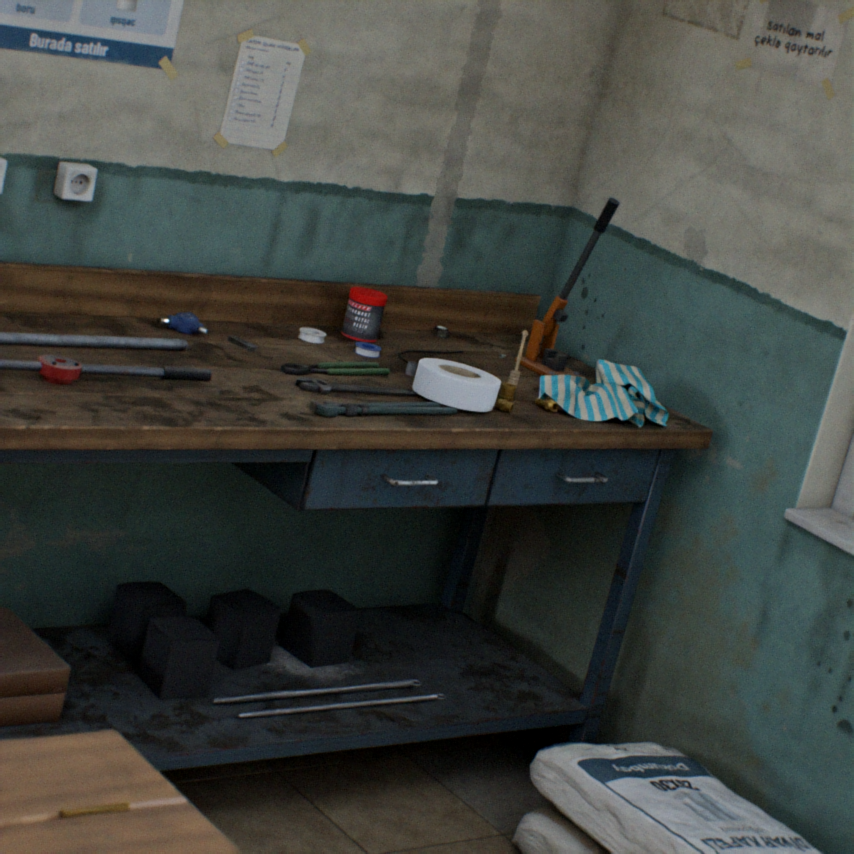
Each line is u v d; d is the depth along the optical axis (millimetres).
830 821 3966
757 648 4114
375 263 4280
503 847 4092
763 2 4113
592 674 4280
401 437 3655
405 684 4158
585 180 4513
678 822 3778
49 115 3721
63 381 3435
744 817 3883
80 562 4111
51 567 4074
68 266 3832
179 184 3934
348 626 4182
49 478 3998
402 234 4295
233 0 3860
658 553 4331
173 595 4034
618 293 4430
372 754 4356
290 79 3995
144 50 3786
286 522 4388
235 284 4055
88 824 1928
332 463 3635
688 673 4261
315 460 3610
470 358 4244
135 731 3709
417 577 4673
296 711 3927
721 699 4189
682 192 4285
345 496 3680
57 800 1958
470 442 3758
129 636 3990
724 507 4186
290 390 3717
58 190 3764
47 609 4105
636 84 4392
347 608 4171
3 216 3739
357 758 4322
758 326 4119
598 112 4483
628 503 4402
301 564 4455
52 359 3442
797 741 4032
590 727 4304
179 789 4013
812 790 4001
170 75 3836
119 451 3366
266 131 4005
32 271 3780
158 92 3836
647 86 4367
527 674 4384
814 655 4000
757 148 4124
